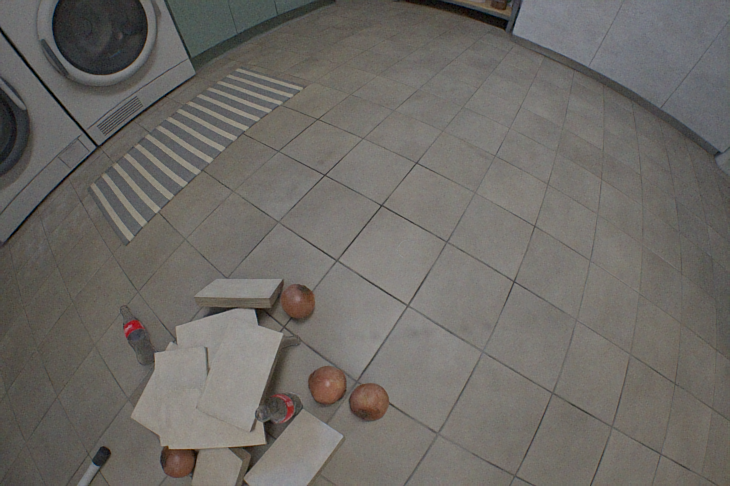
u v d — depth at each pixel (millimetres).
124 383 494
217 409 374
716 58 659
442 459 446
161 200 746
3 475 317
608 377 499
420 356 549
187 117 956
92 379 489
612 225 708
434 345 559
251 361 422
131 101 931
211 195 758
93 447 411
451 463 441
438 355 549
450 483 421
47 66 566
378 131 882
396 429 478
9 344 499
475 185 770
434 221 709
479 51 1244
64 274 625
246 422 369
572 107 1022
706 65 714
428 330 575
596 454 417
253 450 451
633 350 523
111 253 664
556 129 927
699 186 825
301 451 410
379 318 589
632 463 392
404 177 783
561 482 399
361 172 791
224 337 440
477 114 944
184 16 899
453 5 1695
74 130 772
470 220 711
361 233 692
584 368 515
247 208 732
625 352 523
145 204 742
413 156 824
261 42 1306
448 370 533
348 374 533
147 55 848
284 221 710
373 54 1178
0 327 520
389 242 679
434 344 560
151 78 950
